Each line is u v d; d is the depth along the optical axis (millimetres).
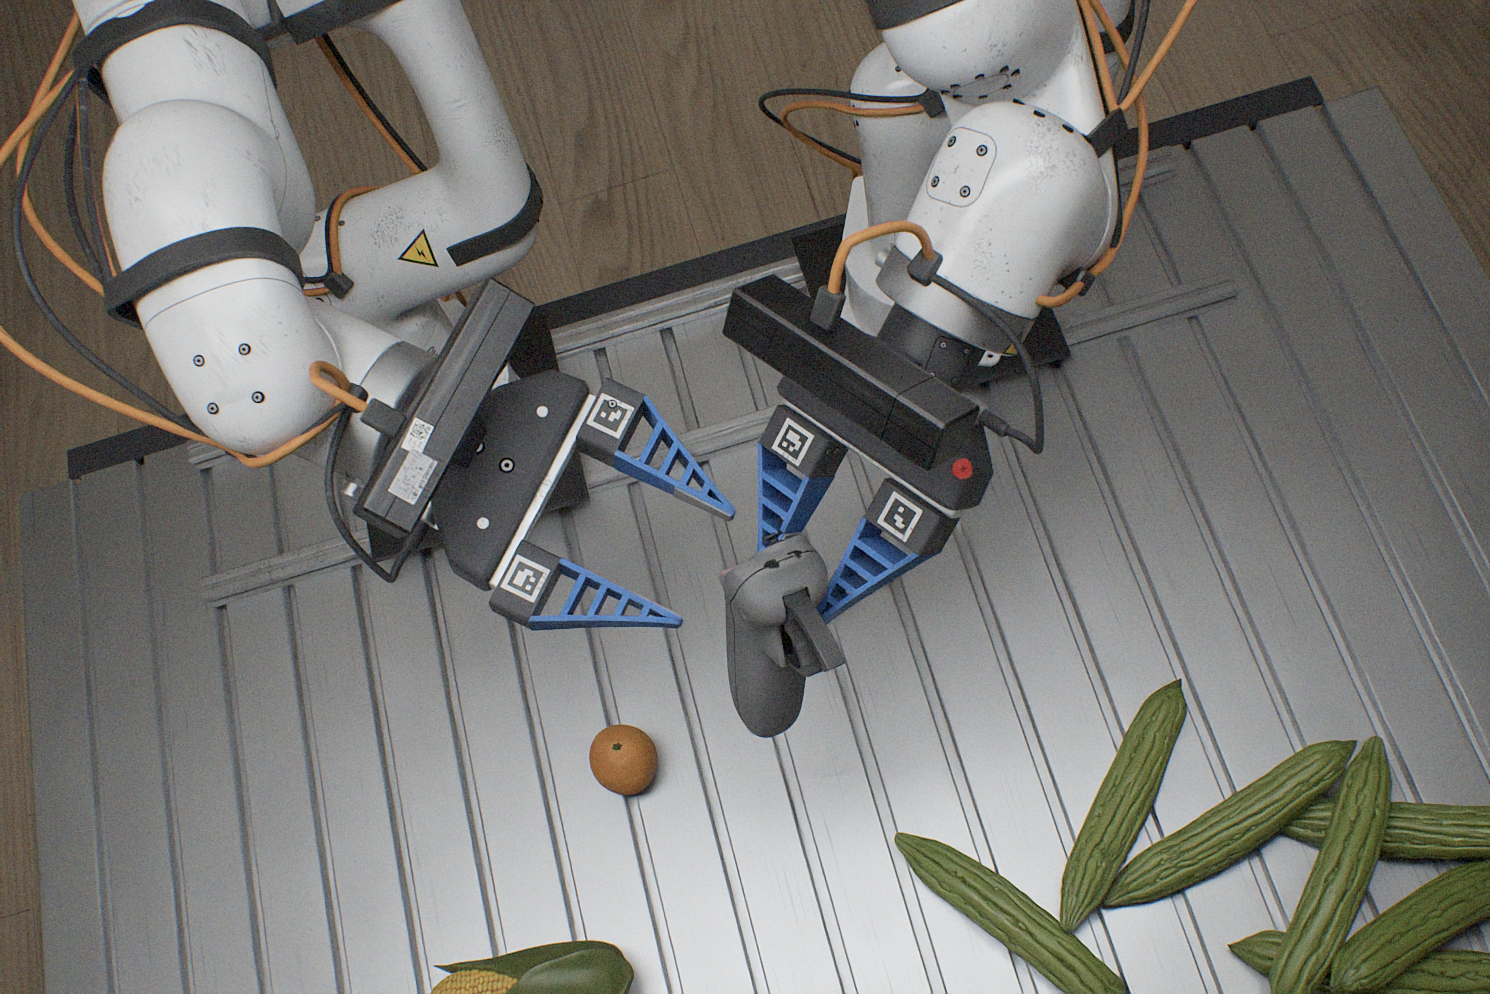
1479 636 1039
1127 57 762
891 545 753
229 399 674
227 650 1188
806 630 702
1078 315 1165
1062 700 1064
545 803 1089
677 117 2253
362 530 1178
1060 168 655
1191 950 984
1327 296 1163
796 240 1222
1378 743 968
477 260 949
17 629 2058
